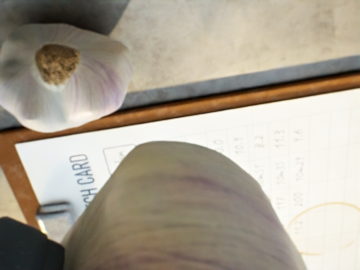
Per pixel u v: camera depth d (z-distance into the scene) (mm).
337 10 353
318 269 512
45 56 312
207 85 380
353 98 391
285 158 421
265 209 94
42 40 319
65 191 422
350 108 397
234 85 382
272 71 378
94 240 89
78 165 407
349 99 392
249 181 97
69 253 109
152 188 88
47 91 313
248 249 85
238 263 83
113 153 402
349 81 384
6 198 428
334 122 403
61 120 322
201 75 375
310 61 376
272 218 94
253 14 350
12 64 315
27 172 407
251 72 377
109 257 86
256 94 383
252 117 393
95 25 344
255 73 378
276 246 90
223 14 348
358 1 351
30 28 324
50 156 399
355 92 388
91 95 310
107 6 337
